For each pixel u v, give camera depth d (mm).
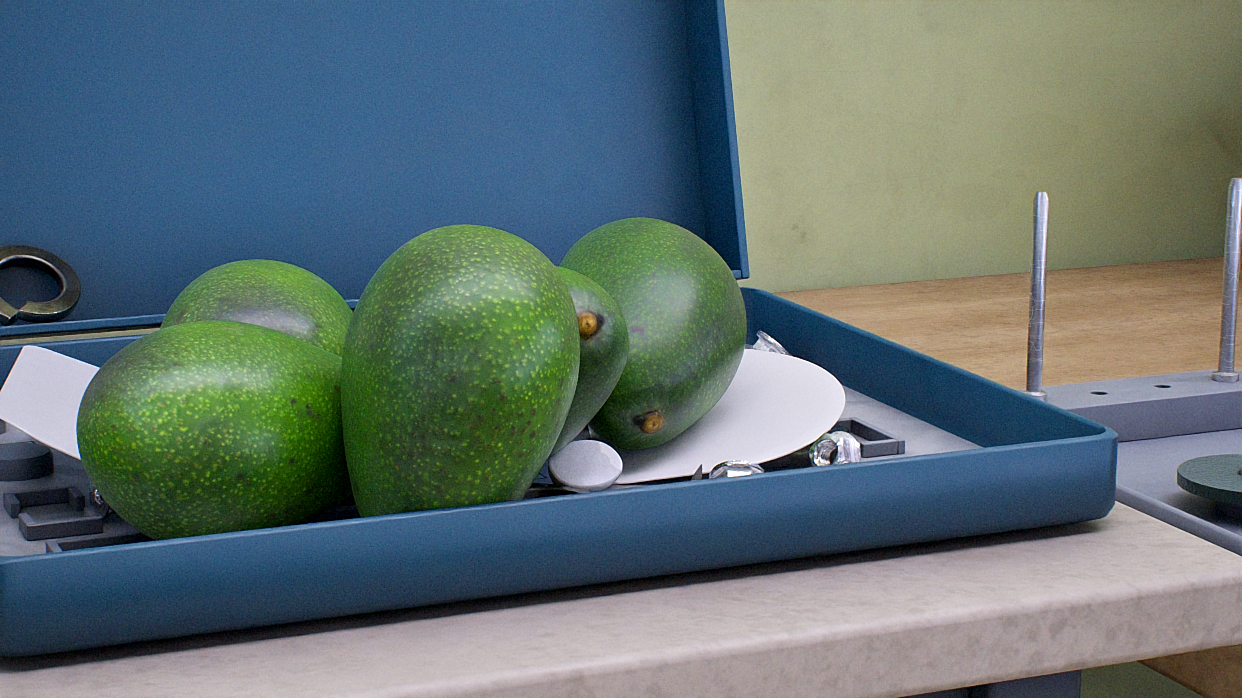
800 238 1480
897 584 752
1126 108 1553
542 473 839
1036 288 1090
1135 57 1548
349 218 1013
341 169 1012
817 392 877
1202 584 762
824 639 712
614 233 858
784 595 741
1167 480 1042
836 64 1467
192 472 713
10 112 962
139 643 697
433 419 708
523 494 735
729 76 1045
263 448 721
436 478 712
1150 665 943
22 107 964
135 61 982
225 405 717
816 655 712
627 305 830
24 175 963
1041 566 770
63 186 969
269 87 1002
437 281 716
